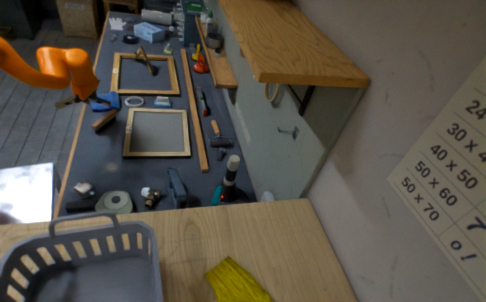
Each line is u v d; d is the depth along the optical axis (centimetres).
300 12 77.6
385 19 50.9
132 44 195.4
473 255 37.6
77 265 53.4
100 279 52.6
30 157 218.5
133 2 373.2
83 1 338.0
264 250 63.8
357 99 57.5
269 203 73.8
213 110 158.5
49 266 50.9
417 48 44.9
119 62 172.3
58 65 89.3
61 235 46.8
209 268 58.4
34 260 47.9
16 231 56.1
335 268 64.1
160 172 119.1
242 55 113.2
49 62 88.3
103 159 118.0
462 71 38.4
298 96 78.9
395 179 49.6
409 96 46.5
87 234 48.7
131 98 150.5
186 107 155.5
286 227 69.5
